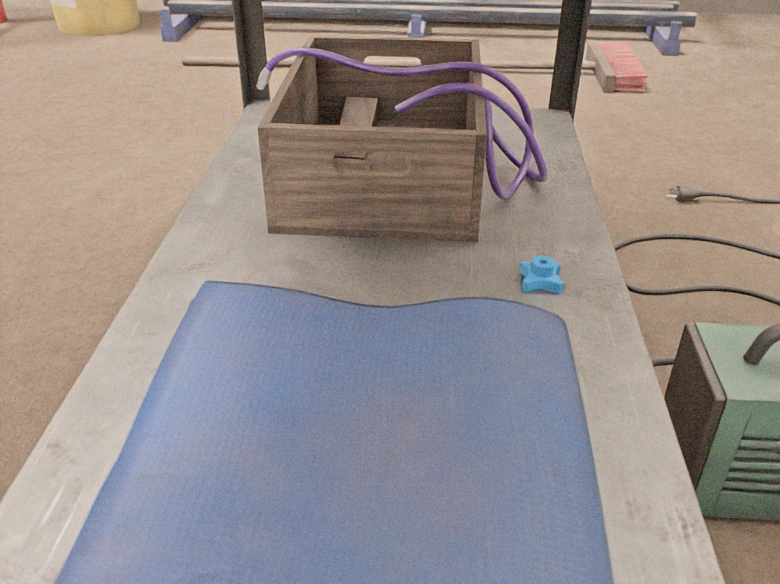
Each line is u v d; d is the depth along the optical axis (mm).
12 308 1207
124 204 1495
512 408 628
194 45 2349
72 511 584
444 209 896
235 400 630
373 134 848
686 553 556
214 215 970
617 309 807
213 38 2411
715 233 1415
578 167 1093
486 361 676
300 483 571
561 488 564
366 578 506
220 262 878
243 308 734
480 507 537
